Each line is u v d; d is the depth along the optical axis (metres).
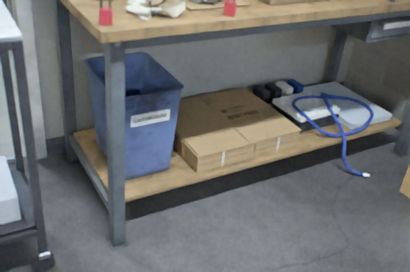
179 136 2.082
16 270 1.684
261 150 2.134
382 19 1.975
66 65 2.017
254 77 2.743
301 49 2.823
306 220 2.055
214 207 2.078
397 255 1.915
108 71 1.448
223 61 2.568
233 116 2.258
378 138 2.738
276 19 1.613
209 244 1.878
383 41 2.830
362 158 2.534
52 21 1.995
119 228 1.783
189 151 2.018
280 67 2.809
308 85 3.015
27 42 1.972
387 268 1.847
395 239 1.997
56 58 2.084
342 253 1.898
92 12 1.453
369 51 2.936
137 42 1.440
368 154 2.575
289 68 2.852
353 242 1.959
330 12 1.726
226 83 2.657
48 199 2.030
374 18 1.934
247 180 2.273
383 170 2.450
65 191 2.086
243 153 2.083
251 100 2.423
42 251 1.637
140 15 1.459
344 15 1.771
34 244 1.799
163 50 2.341
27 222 1.590
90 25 1.385
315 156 2.511
